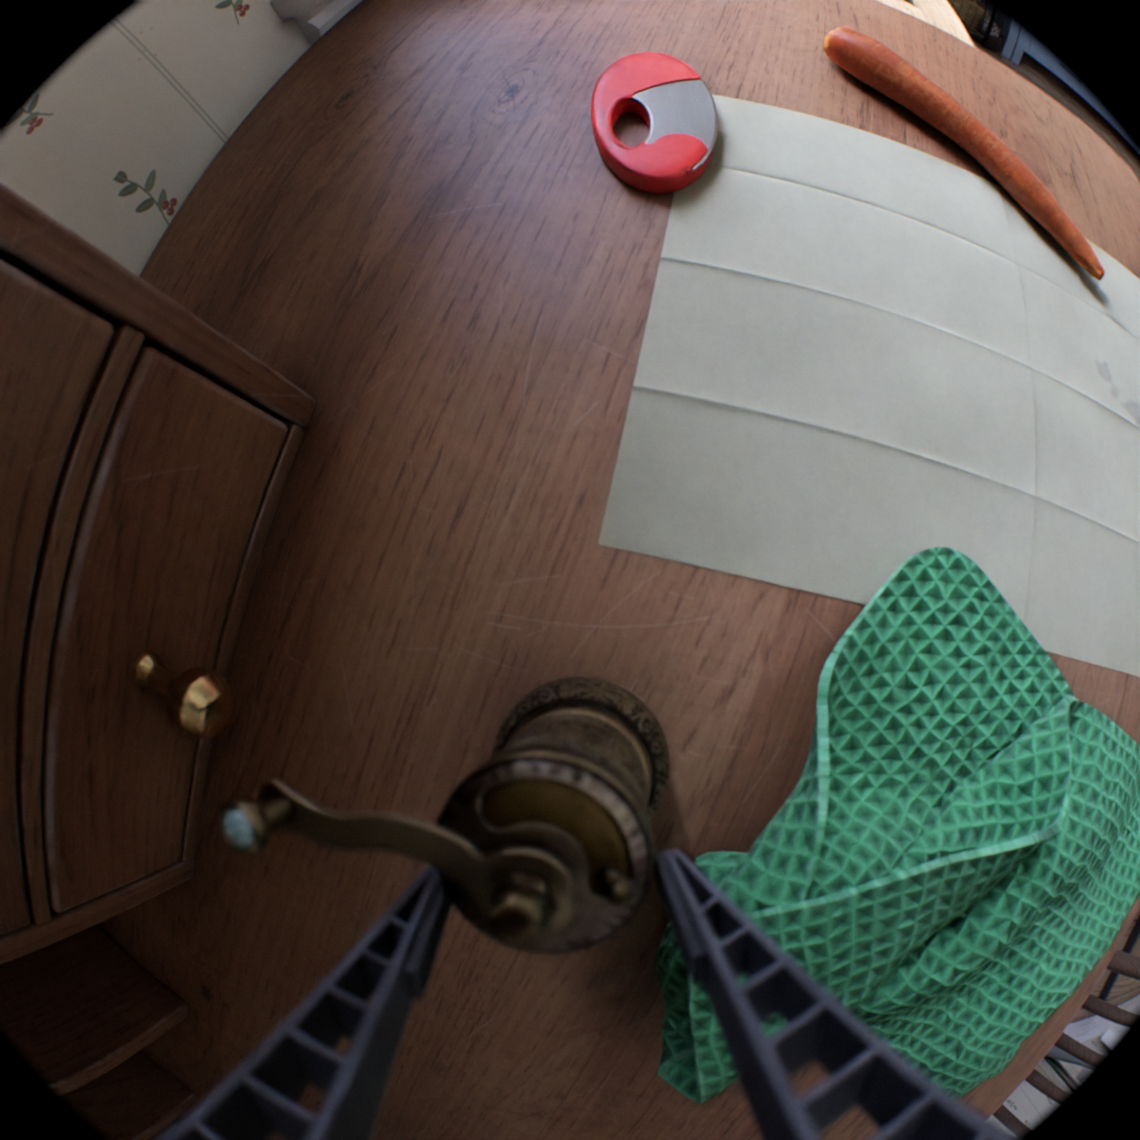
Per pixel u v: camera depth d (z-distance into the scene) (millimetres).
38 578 94
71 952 152
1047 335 148
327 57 209
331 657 174
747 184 168
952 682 144
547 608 166
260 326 190
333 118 200
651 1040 149
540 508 169
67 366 83
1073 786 120
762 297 164
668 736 158
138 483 117
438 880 87
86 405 95
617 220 174
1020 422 149
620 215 174
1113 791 116
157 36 119
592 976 155
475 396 175
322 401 183
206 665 165
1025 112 152
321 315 186
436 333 179
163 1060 175
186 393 123
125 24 83
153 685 132
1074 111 800
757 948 61
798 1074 140
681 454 164
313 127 201
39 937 90
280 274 192
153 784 147
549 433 170
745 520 160
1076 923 114
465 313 178
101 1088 118
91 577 109
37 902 92
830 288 162
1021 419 149
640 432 166
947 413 153
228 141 211
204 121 202
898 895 111
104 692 121
